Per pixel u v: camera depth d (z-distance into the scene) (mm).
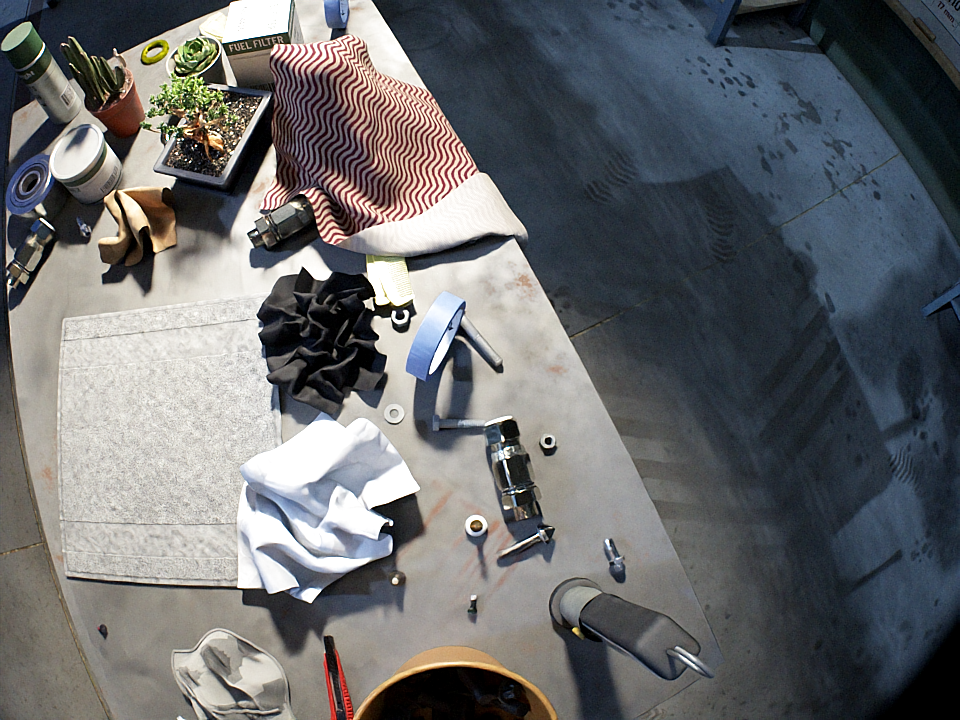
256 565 486
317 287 681
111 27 2152
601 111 1859
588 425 610
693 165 1767
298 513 537
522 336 655
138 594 521
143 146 785
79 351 643
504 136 1811
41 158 729
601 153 1783
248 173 757
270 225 678
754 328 1519
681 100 1890
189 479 580
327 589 536
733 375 1465
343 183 690
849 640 1073
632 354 1502
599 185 1731
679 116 1857
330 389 616
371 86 678
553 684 484
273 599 529
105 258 684
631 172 1751
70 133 704
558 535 559
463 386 632
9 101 2003
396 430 612
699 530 1286
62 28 2195
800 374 1454
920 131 1680
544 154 1780
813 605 1148
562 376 634
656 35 2039
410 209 725
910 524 1205
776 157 1790
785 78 1970
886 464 1305
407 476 580
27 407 613
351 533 524
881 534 1209
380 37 864
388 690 478
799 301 1554
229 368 637
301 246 708
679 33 2052
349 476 584
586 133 1817
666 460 1374
